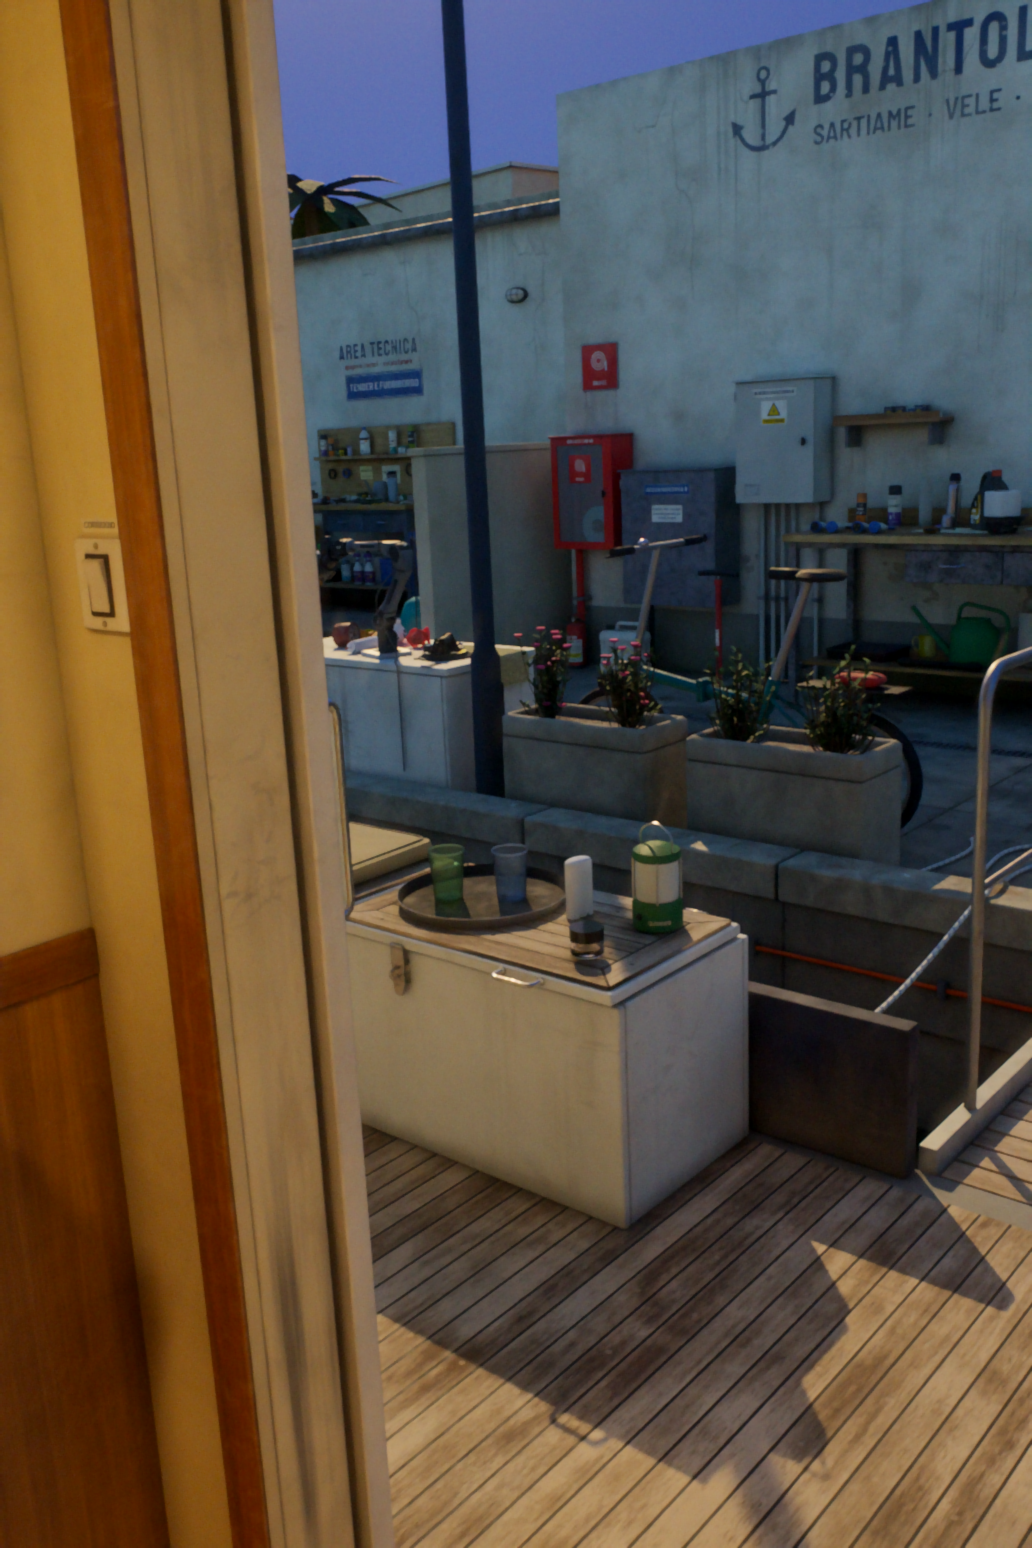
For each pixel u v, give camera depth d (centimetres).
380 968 270.7
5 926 116.4
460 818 486.1
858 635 727.6
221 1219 118.5
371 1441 133.3
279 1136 120.4
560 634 875.0
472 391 475.8
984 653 639.2
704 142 724.7
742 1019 265.9
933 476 683.4
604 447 781.1
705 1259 233.5
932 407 676.3
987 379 656.3
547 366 1036.2
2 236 108.8
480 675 498.4
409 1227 247.1
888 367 686.4
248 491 109.3
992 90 627.2
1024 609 668.2
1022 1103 281.8
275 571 113.6
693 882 426.0
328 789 118.4
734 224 723.6
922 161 654.2
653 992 240.2
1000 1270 226.8
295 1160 122.3
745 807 430.2
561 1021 241.9
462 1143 266.0
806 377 692.2
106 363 103.2
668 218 748.0
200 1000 113.4
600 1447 191.3
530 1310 222.0
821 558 732.2
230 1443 125.7
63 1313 125.7
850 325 694.5
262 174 105.3
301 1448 127.4
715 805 437.4
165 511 103.6
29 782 116.5
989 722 251.2
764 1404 198.2
